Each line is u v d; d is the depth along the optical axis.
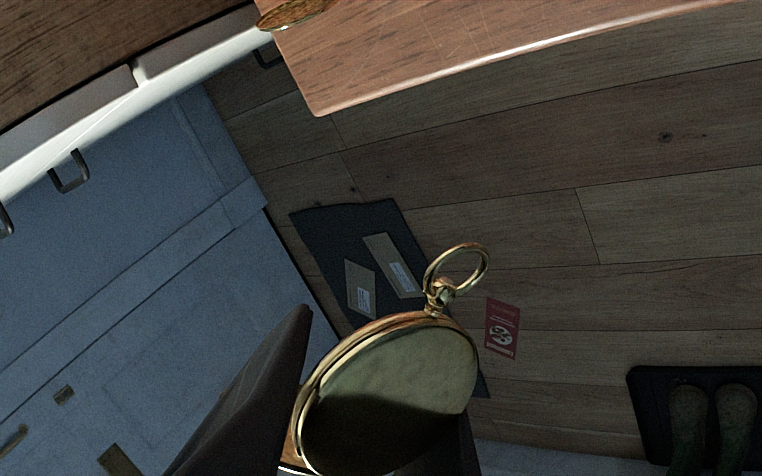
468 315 1.664
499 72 1.181
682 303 1.205
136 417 1.584
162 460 1.614
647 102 1.019
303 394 0.100
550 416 1.700
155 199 1.690
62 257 1.470
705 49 0.890
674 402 1.299
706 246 1.096
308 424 0.099
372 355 0.099
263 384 0.092
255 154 1.839
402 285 1.745
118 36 0.307
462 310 1.667
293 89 1.572
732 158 0.964
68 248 1.485
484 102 1.245
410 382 0.107
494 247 1.463
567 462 1.707
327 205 1.765
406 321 0.104
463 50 0.248
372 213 1.644
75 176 1.513
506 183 1.332
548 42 0.223
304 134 1.648
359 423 0.104
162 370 1.661
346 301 1.977
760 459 1.265
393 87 0.283
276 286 1.974
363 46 0.279
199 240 1.768
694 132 0.989
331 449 0.104
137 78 0.328
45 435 1.370
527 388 1.690
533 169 1.266
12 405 1.301
